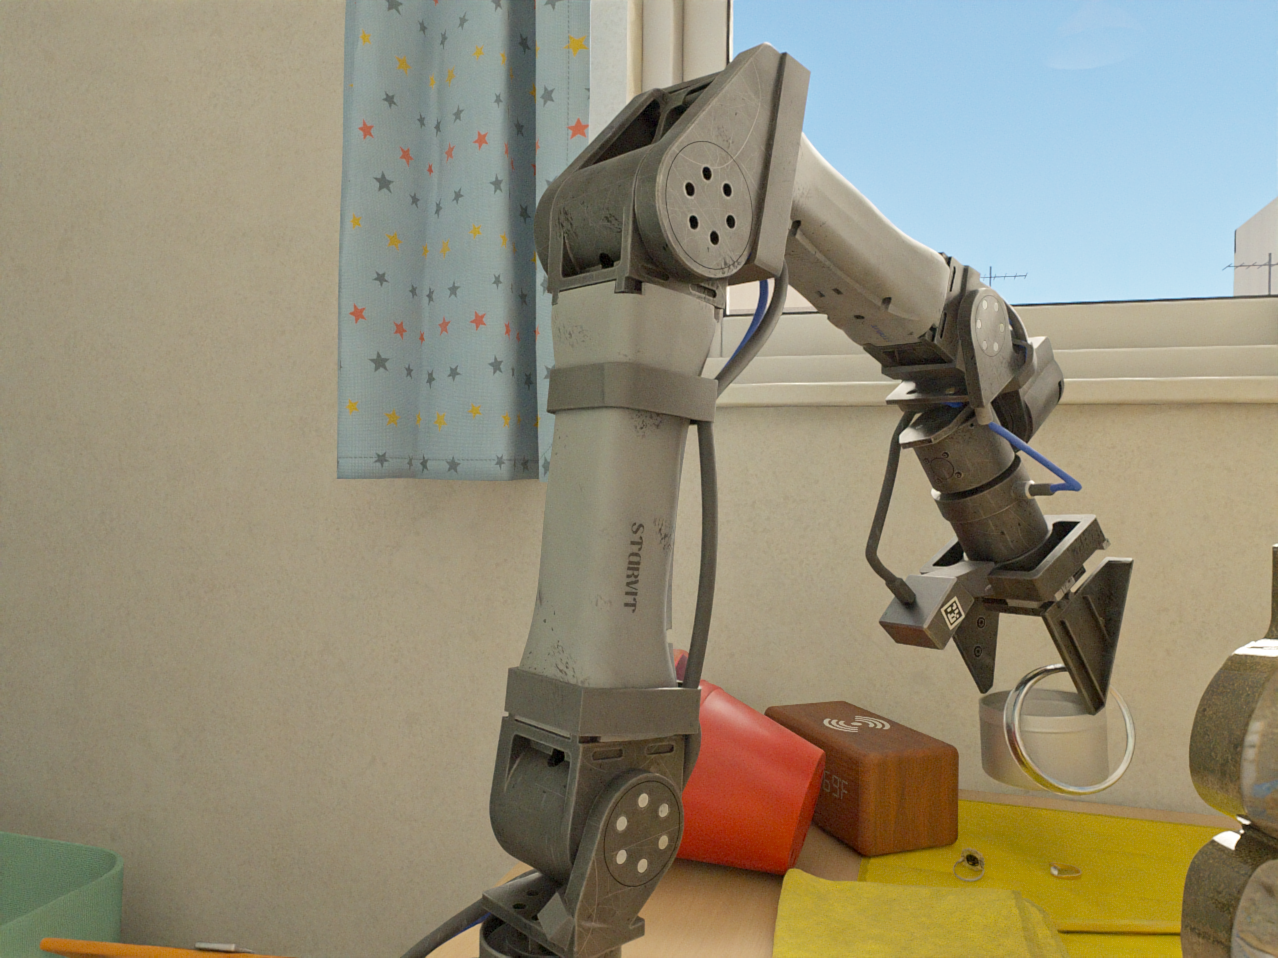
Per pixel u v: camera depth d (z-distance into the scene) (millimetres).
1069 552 606
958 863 645
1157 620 784
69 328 1118
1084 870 636
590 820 386
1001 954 507
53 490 1126
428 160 872
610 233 413
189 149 1065
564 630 408
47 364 1128
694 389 416
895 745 669
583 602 402
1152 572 784
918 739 685
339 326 902
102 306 1103
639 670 405
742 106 422
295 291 1026
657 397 406
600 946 381
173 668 1077
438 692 979
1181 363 817
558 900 379
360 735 1006
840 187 498
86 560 1113
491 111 814
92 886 895
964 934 526
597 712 388
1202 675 774
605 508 402
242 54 1044
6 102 1143
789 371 916
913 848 658
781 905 561
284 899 1036
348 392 795
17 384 1142
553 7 796
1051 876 626
